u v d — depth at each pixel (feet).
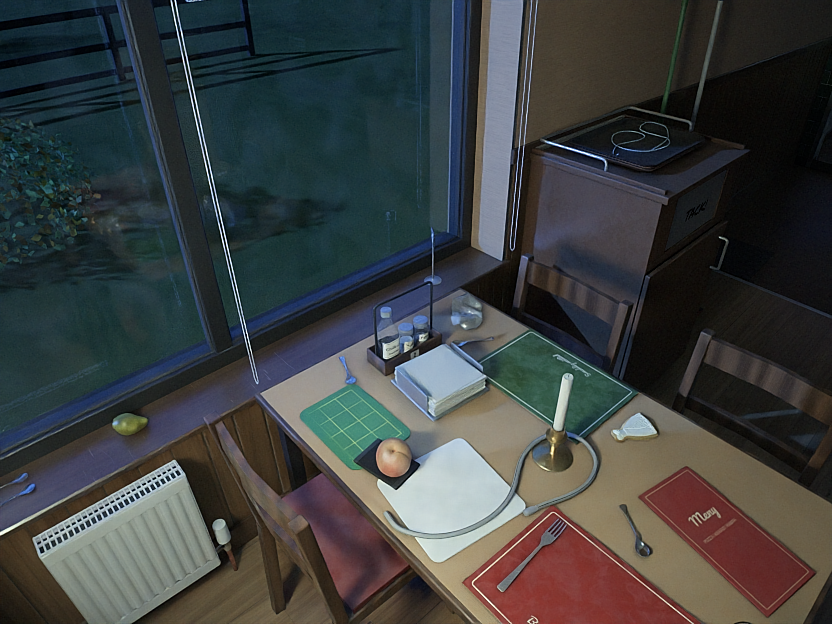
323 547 4.610
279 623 5.567
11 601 4.581
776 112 12.706
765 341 9.089
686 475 3.999
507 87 6.238
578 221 6.654
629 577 3.388
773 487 3.906
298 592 5.834
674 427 4.399
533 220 7.168
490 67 6.298
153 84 4.187
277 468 6.206
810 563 3.423
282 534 3.988
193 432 5.084
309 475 6.631
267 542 5.004
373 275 6.798
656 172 6.218
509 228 7.251
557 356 5.103
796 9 10.983
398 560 4.507
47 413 5.232
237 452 3.806
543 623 3.177
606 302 5.262
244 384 5.562
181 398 5.409
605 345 7.101
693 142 6.850
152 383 5.319
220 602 5.743
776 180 14.556
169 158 4.514
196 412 5.255
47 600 4.833
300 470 5.290
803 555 3.470
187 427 5.101
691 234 6.792
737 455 4.152
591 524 3.717
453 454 4.215
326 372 4.999
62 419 4.907
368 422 4.494
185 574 5.363
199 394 5.452
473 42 6.186
